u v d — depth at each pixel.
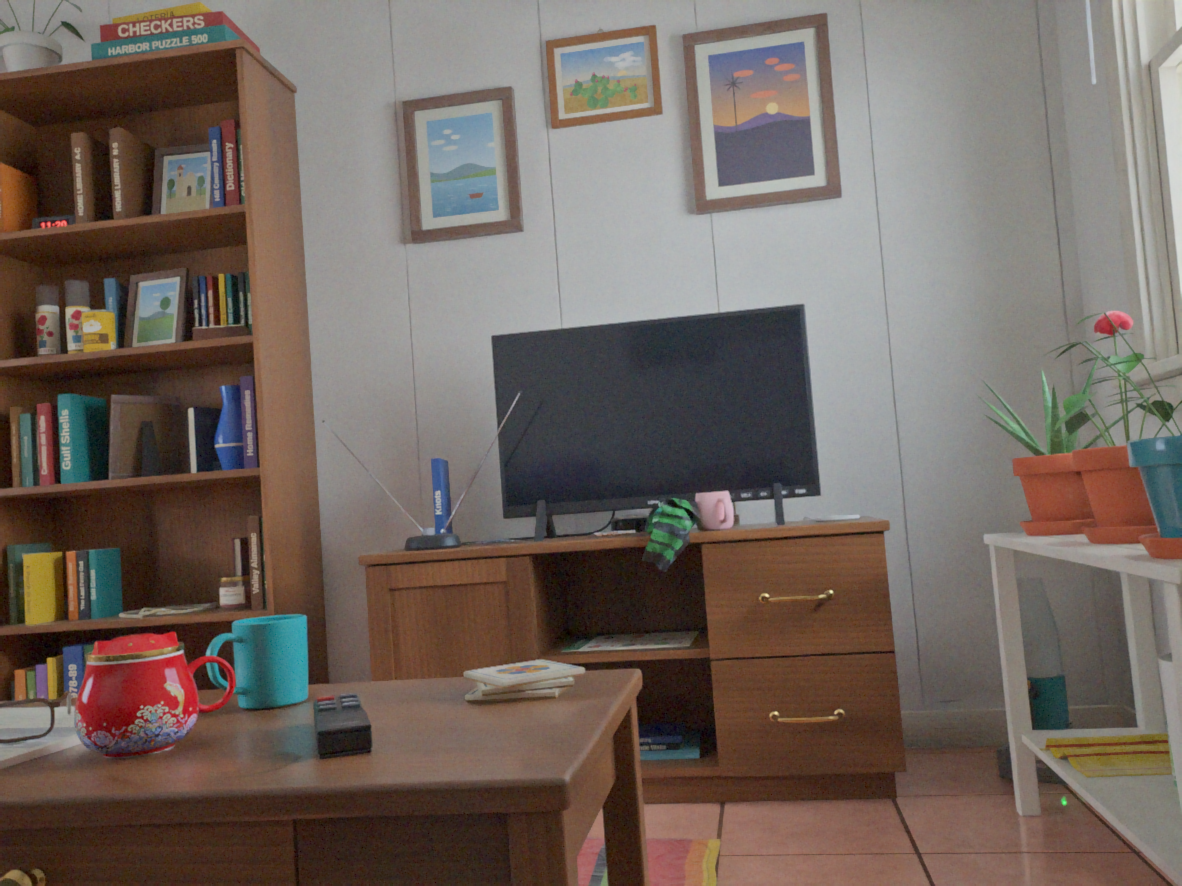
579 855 1.878
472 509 2.727
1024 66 2.554
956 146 2.571
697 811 2.121
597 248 2.706
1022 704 1.965
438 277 2.773
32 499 2.813
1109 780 1.635
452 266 2.769
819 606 2.111
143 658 0.964
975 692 2.502
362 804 0.794
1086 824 1.892
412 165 2.771
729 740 2.128
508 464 2.443
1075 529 1.820
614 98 2.713
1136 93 2.111
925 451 2.547
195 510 2.823
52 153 2.944
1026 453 2.509
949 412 2.543
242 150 2.544
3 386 2.741
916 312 2.567
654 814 2.122
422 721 1.026
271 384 2.554
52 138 2.946
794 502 2.593
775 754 2.112
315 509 2.747
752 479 2.348
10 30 2.820
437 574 2.246
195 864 0.840
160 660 0.973
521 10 2.771
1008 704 1.976
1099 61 2.277
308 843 0.825
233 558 2.673
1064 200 2.523
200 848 0.840
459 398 2.748
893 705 2.079
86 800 0.832
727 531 2.142
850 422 2.580
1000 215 2.546
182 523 2.827
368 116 2.828
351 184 2.826
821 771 2.095
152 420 2.727
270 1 2.891
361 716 0.946
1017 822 1.925
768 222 2.637
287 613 2.539
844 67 2.625
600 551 2.583
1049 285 2.519
